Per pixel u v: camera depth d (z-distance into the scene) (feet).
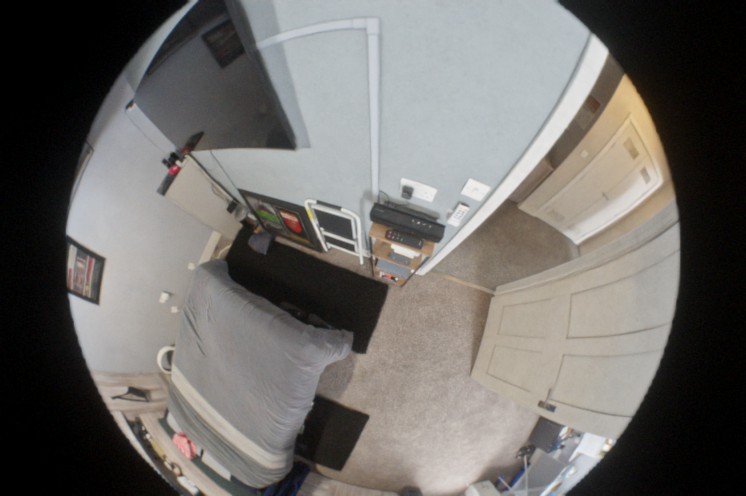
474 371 4.369
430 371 4.624
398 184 2.312
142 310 2.596
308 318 5.068
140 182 2.017
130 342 1.704
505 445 3.098
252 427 2.416
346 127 1.689
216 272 4.287
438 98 1.083
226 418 2.383
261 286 5.483
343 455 3.491
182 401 2.204
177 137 1.787
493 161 1.392
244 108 1.298
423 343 4.936
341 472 3.187
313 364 3.232
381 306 5.283
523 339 3.048
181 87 0.732
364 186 2.618
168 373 3.235
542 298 2.924
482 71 0.712
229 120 1.481
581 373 1.122
